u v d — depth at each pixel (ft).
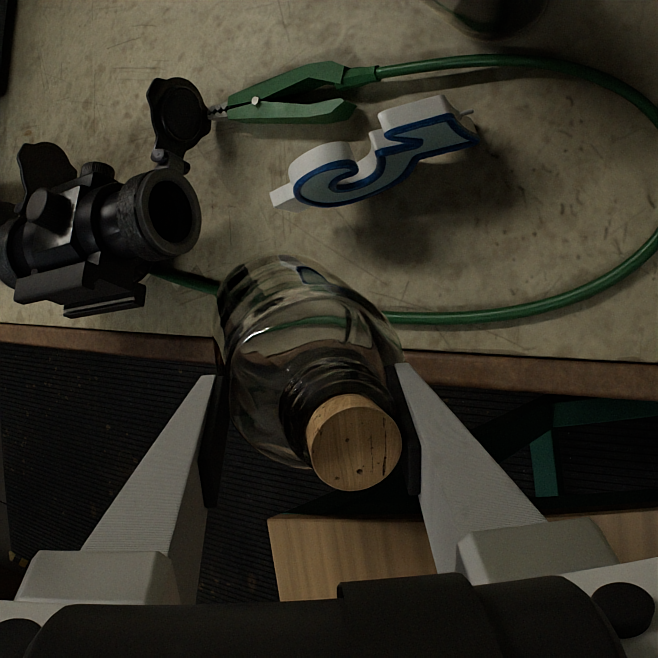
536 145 0.709
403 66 0.757
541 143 0.706
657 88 0.634
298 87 0.843
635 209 0.655
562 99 0.690
